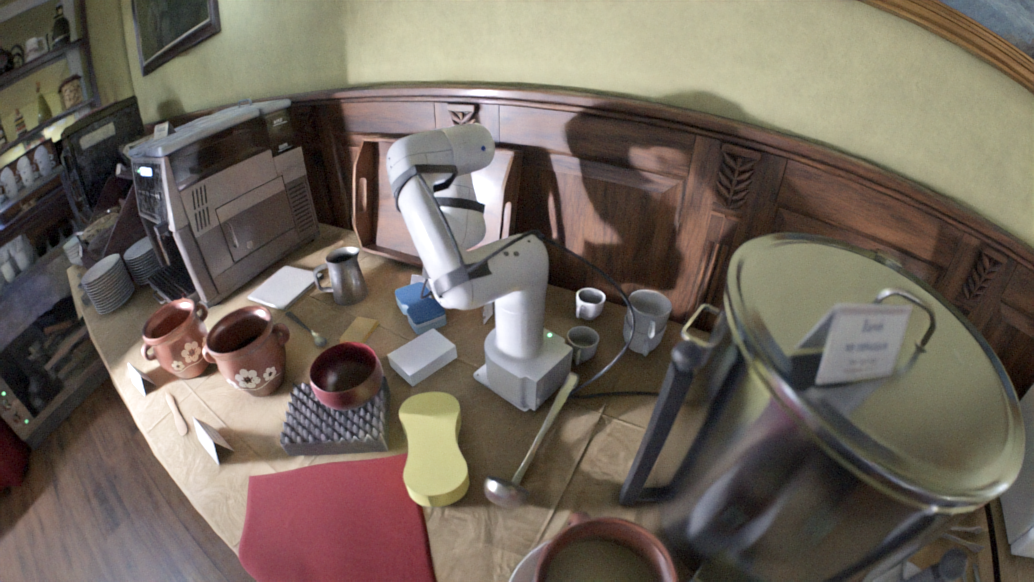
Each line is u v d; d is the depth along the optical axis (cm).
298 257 111.4
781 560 30.5
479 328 86.6
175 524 109.9
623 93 71.4
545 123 79.8
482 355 80.3
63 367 146.9
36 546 76.3
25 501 89.5
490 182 90.5
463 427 66.9
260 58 106.4
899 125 47.1
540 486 58.4
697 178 71.8
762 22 50.8
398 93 87.0
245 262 96.9
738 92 60.8
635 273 91.1
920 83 40.3
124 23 134.1
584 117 75.3
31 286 107.3
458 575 47.4
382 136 102.0
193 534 108.7
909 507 18.9
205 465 56.5
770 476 29.4
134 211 98.7
